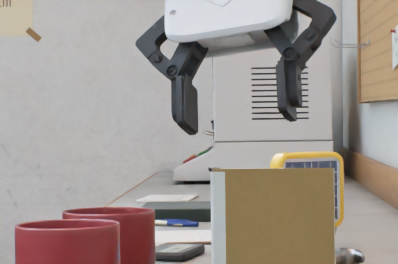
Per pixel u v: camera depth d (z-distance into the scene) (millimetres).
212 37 881
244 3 875
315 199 840
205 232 1679
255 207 843
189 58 899
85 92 3500
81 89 3500
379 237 1618
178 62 896
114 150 3499
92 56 3497
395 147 2191
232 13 876
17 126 3513
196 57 909
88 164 3504
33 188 3514
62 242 842
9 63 3510
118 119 3496
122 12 3489
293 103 862
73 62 3500
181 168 2842
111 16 3491
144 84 3490
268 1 870
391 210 2044
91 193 3505
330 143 2822
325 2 3457
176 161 3489
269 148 2830
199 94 3482
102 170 3502
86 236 846
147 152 3493
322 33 874
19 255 861
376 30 2294
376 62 2302
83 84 3500
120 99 3495
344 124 3401
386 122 2333
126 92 3493
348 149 3189
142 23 3487
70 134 3505
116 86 3495
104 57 3495
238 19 873
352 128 3130
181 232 1683
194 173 2841
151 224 983
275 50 2824
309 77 2821
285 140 2829
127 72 3492
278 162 1437
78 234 844
